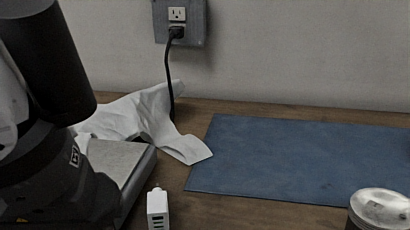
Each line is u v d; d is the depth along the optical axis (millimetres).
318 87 889
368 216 517
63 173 277
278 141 770
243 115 866
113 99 945
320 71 866
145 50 910
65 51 217
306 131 804
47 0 198
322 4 785
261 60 875
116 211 348
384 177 667
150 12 856
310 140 773
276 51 857
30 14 189
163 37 833
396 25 783
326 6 786
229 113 880
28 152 236
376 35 801
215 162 708
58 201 299
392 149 744
